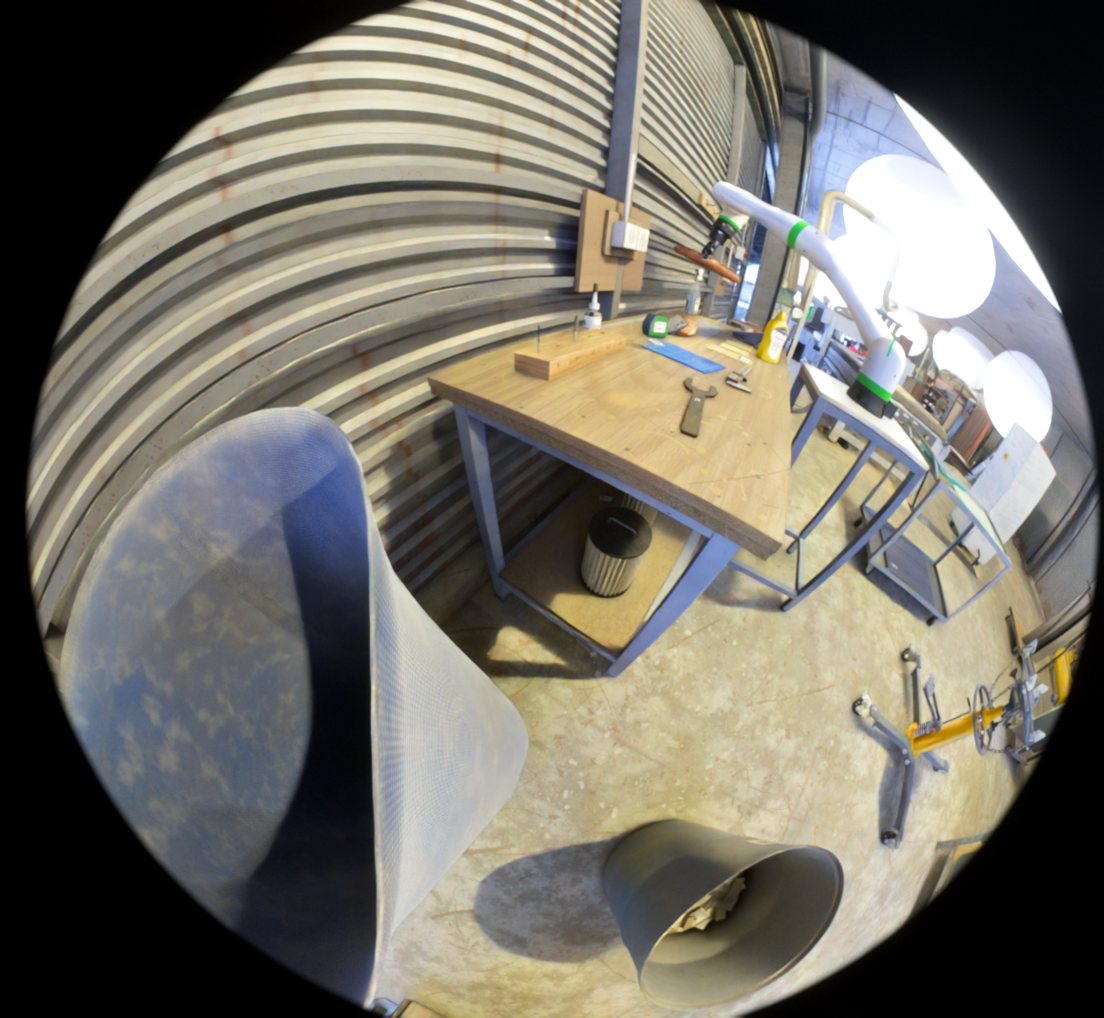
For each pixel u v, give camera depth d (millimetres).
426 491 767
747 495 313
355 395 469
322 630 419
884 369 477
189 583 177
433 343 574
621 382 490
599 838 548
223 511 202
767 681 891
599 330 617
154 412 136
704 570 402
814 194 2348
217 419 250
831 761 605
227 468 187
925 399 5370
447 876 403
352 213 244
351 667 533
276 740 265
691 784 660
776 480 340
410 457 689
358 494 152
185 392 178
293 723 333
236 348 231
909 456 467
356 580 363
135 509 95
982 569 1195
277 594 314
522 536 1214
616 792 659
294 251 224
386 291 397
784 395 584
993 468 912
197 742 103
